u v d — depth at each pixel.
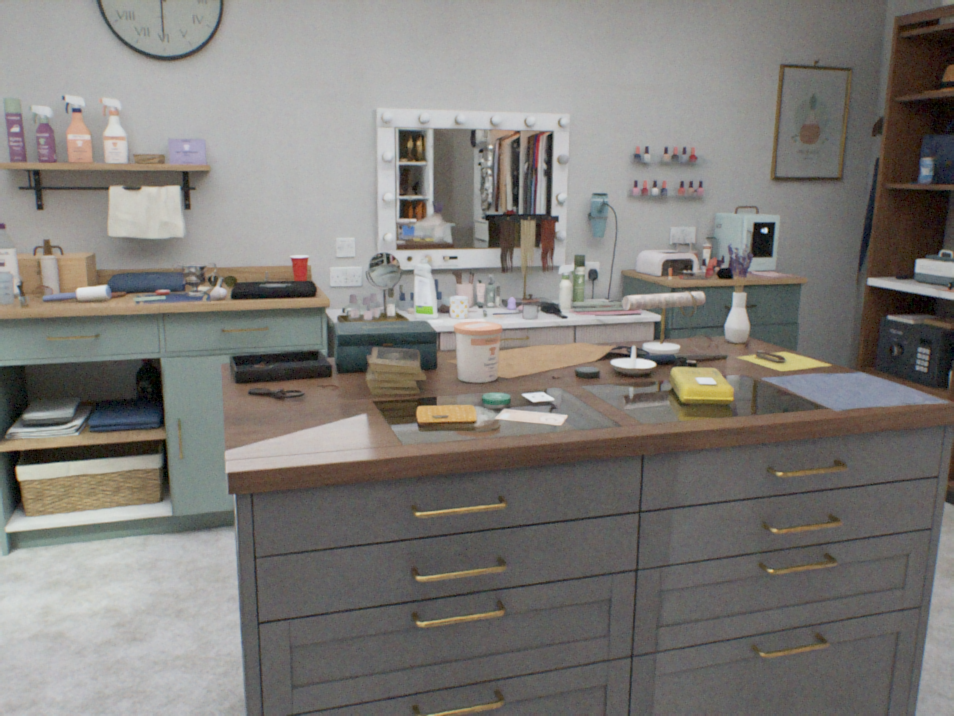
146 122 3.424
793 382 1.954
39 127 3.210
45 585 2.829
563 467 1.539
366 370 2.013
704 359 2.166
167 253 3.552
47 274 3.140
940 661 2.437
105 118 3.378
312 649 1.474
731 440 1.617
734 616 1.729
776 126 4.252
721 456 1.636
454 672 1.562
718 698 1.768
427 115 3.649
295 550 1.422
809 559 1.755
